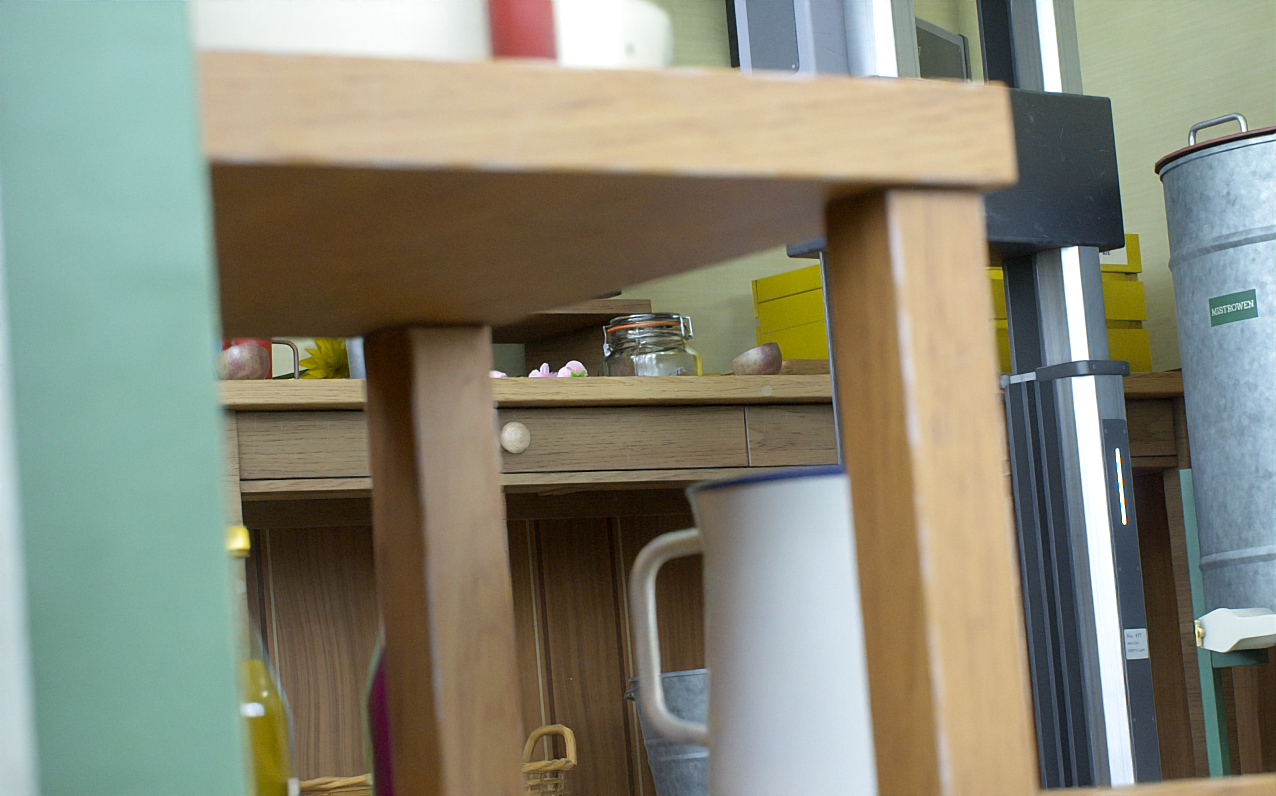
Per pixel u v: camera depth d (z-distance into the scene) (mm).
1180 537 4515
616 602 4639
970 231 1420
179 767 910
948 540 1393
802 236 1517
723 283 4803
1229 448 3849
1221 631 3772
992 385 1415
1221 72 4667
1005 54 4053
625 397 4008
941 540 1391
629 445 4059
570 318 4352
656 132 1331
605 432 4044
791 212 1448
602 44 1405
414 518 1686
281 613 4370
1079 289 3985
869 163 1384
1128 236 4604
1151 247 4775
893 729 1401
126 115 928
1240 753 4645
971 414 1408
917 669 1389
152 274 926
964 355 1410
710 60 4843
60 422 906
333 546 4422
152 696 909
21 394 901
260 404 3757
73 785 894
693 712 4234
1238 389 3835
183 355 927
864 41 3856
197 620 919
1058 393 3978
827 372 4284
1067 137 3997
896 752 1400
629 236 1477
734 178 1354
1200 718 4490
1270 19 4594
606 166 1316
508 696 1693
